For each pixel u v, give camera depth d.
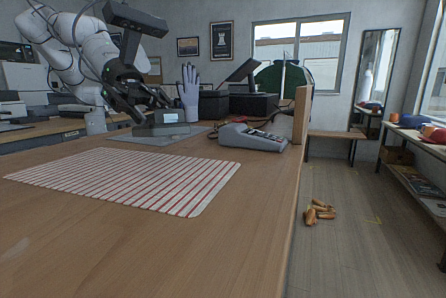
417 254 1.598
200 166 0.449
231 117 1.124
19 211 0.295
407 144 2.878
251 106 1.134
